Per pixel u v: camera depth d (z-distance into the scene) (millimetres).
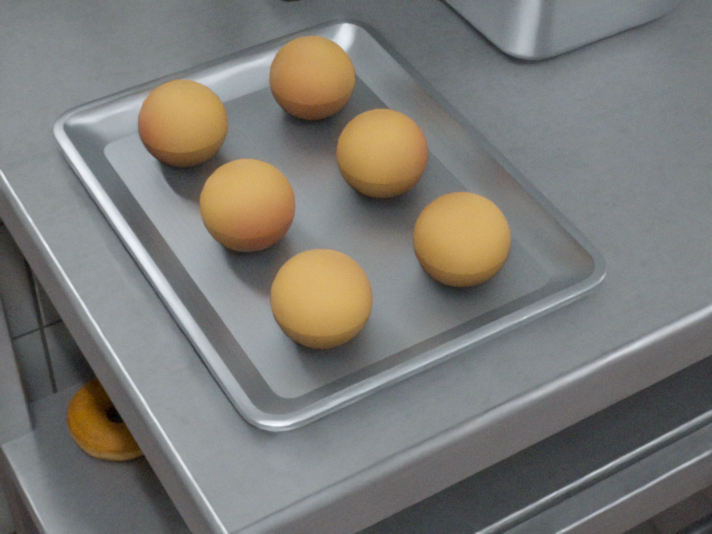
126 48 775
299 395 599
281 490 566
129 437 1300
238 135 721
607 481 957
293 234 669
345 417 593
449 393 603
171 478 587
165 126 673
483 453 610
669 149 722
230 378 588
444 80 759
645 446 973
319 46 706
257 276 649
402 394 603
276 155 710
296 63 702
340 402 580
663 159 716
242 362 609
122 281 648
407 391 604
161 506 1287
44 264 665
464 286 635
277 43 756
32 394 1414
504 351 621
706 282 654
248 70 749
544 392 608
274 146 715
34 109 736
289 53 707
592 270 639
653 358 640
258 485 567
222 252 660
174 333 625
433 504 934
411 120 675
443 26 795
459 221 619
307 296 590
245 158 708
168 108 673
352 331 600
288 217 644
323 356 615
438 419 593
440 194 691
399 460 579
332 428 589
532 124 734
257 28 790
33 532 1450
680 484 983
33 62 765
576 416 635
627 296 647
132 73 759
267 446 582
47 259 660
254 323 628
